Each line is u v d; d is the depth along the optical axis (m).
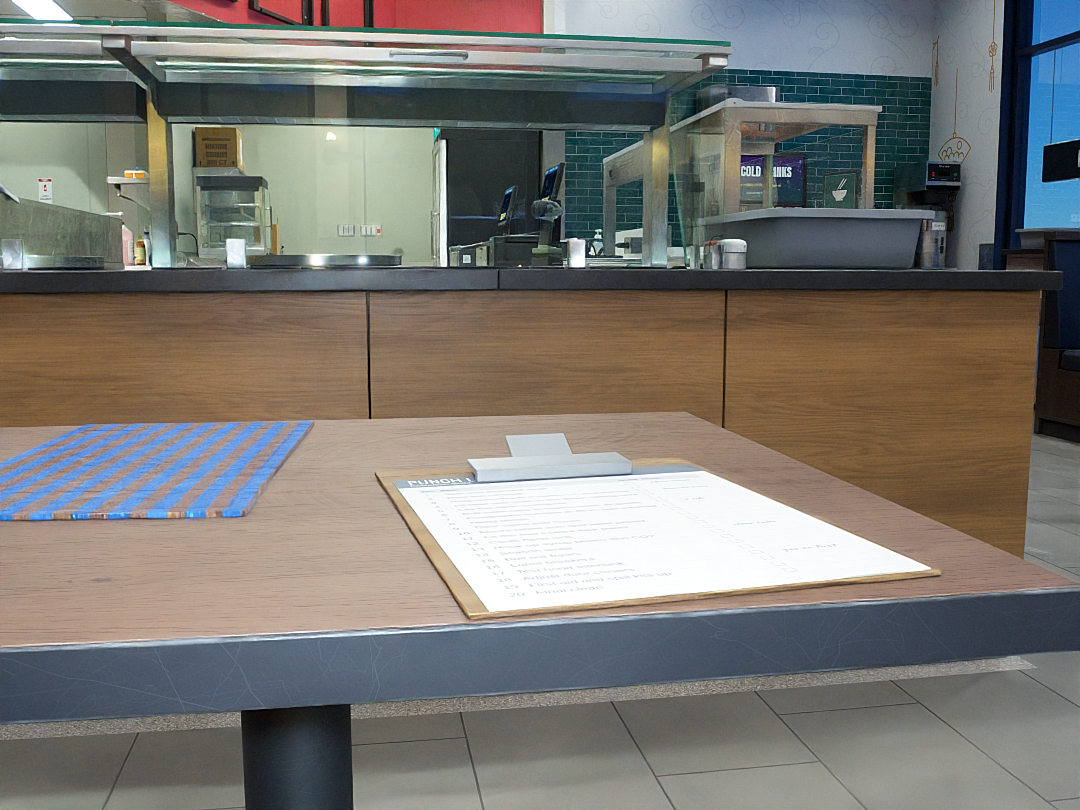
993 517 2.234
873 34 8.427
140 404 1.908
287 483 0.711
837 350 2.125
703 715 2.037
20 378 1.867
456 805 1.692
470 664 0.432
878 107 2.787
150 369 1.903
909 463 2.184
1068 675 2.222
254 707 0.419
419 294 1.969
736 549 0.529
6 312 1.849
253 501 0.648
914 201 8.353
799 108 2.755
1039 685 2.170
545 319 2.015
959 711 2.046
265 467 0.749
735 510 0.615
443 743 1.917
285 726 0.695
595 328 2.034
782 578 0.479
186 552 0.537
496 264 4.198
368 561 0.521
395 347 1.974
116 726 1.977
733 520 0.591
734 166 2.748
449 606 0.452
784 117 2.755
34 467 0.747
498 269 1.962
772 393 2.113
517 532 0.564
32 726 1.972
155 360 1.903
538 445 0.748
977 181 7.962
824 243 2.211
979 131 7.916
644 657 0.444
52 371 1.875
